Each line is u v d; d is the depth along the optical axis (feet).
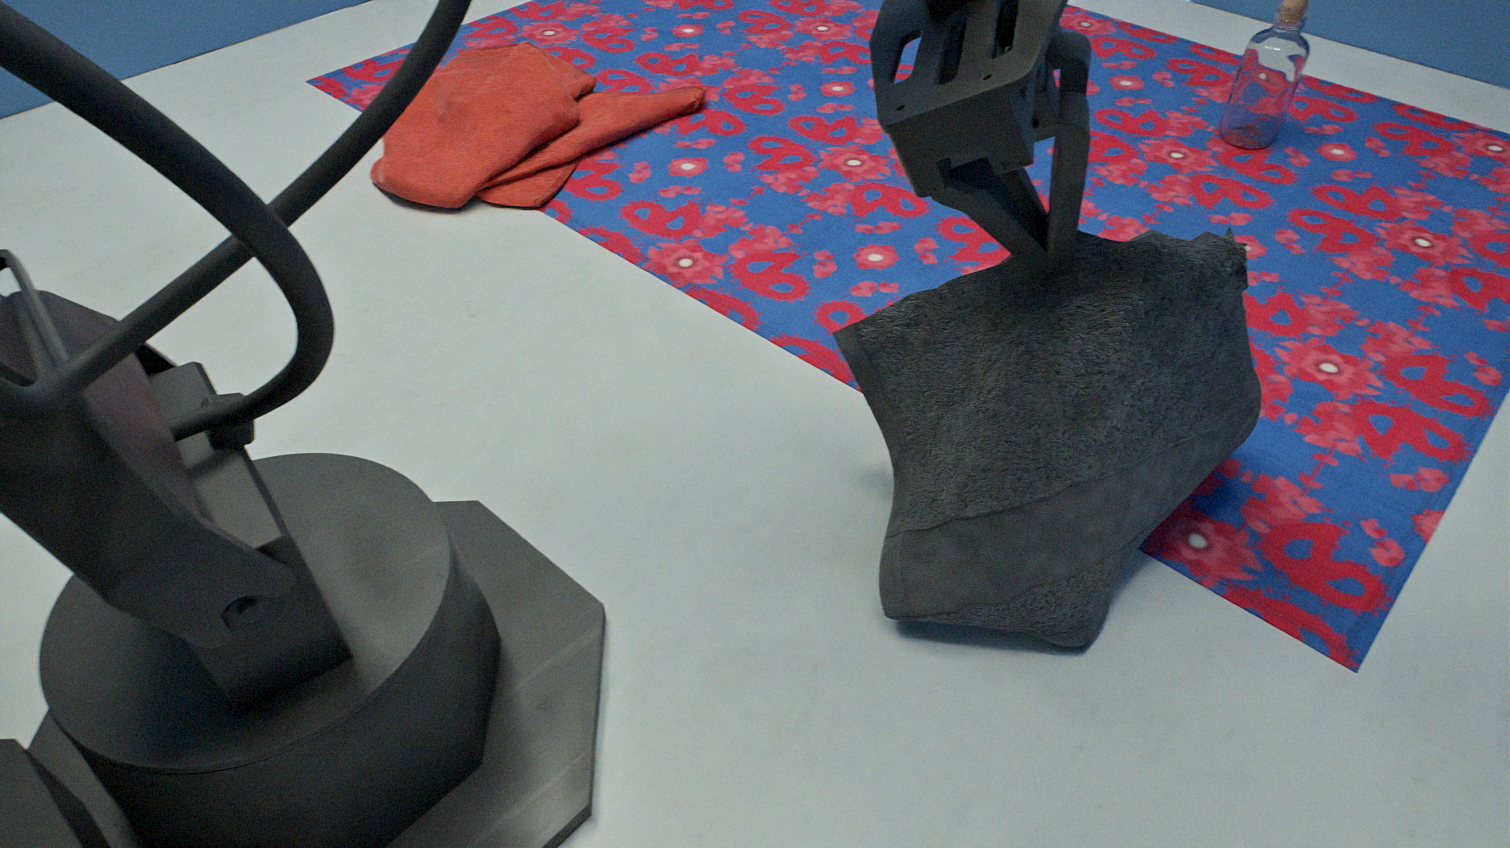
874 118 2.362
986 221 1.108
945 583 1.250
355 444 1.572
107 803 1.116
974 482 1.233
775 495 1.497
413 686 0.998
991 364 1.242
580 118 2.283
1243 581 1.380
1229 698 1.252
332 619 0.930
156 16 2.490
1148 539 1.434
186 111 2.381
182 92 2.453
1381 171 2.193
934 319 1.302
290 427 1.599
